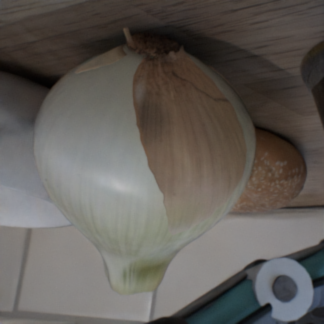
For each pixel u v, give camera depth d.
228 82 0.326
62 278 0.696
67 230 0.707
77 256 0.690
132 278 0.341
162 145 0.290
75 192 0.299
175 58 0.306
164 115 0.293
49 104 0.312
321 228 0.543
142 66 0.301
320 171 0.473
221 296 0.159
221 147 0.299
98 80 0.303
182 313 0.155
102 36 0.333
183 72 0.303
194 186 0.294
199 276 0.599
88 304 0.667
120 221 0.299
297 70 0.338
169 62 0.304
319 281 0.161
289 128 0.409
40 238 0.728
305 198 0.537
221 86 0.314
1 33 0.344
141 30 0.322
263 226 0.574
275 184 0.416
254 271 0.159
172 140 0.291
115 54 0.309
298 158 0.423
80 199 0.300
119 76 0.301
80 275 0.682
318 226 0.545
